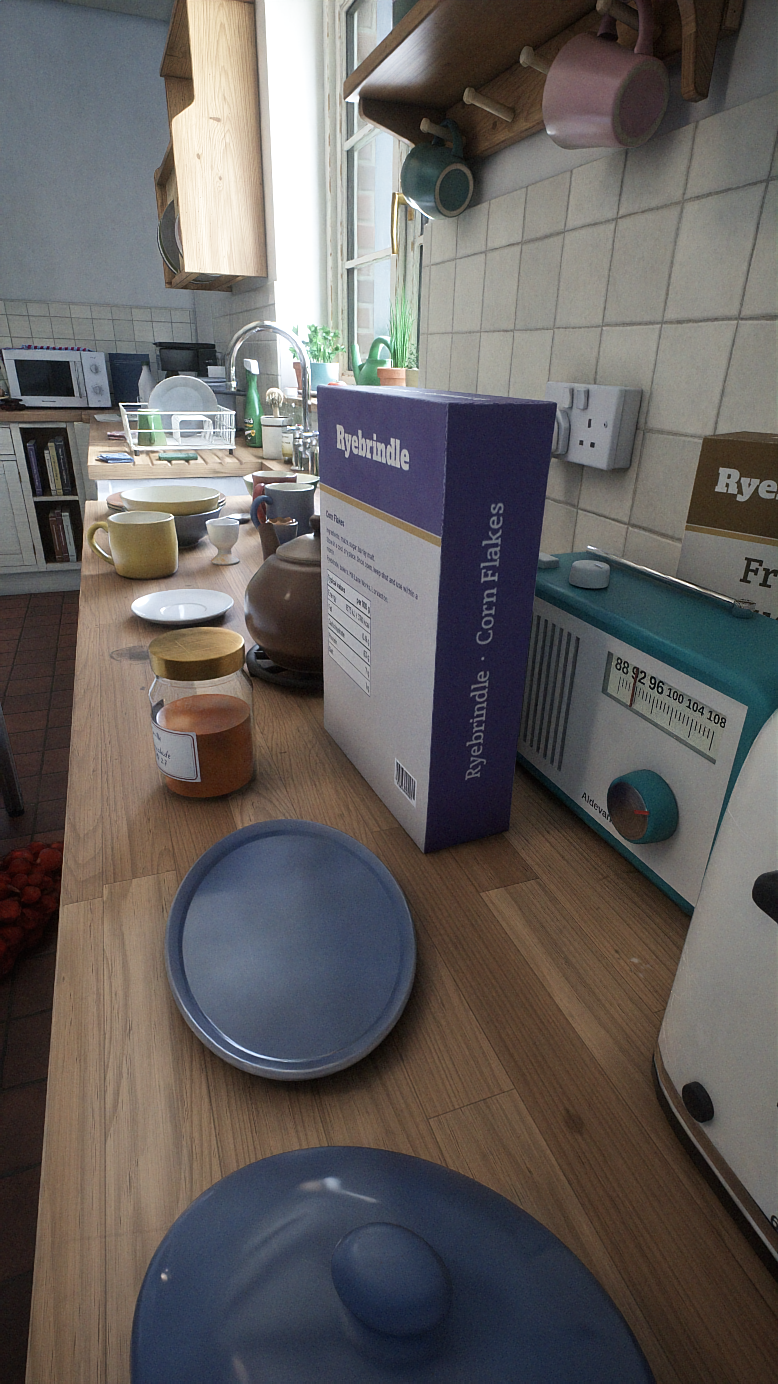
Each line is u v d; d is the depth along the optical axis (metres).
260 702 0.656
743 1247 0.262
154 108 3.628
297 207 2.172
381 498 0.430
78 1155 0.285
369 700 0.503
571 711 0.476
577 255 0.851
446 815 0.455
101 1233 0.260
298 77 2.046
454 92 1.005
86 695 0.660
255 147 2.183
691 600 0.454
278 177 2.125
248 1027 0.330
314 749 0.580
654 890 0.435
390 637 0.452
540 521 0.395
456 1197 0.222
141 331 3.983
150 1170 0.280
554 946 0.391
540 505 0.391
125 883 0.429
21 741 2.406
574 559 0.542
